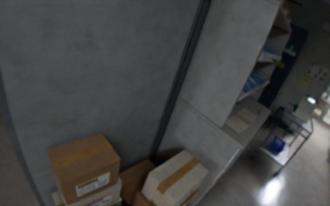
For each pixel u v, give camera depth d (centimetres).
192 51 111.7
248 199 166.5
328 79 263.8
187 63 115.3
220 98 102.0
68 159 63.8
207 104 109.5
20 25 40.8
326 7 238.5
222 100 101.2
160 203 83.3
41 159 71.8
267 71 153.8
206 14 100.3
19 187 108.6
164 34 86.4
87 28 57.8
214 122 107.7
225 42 93.1
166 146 145.1
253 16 78.4
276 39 141.3
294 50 219.5
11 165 120.5
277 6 68.5
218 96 102.8
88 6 53.3
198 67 109.6
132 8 65.8
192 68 113.2
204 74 107.3
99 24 60.2
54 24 48.6
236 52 89.6
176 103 128.7
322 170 245.0
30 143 63.4
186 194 80.1
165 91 115.3
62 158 63.0
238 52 88.8
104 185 75.9
